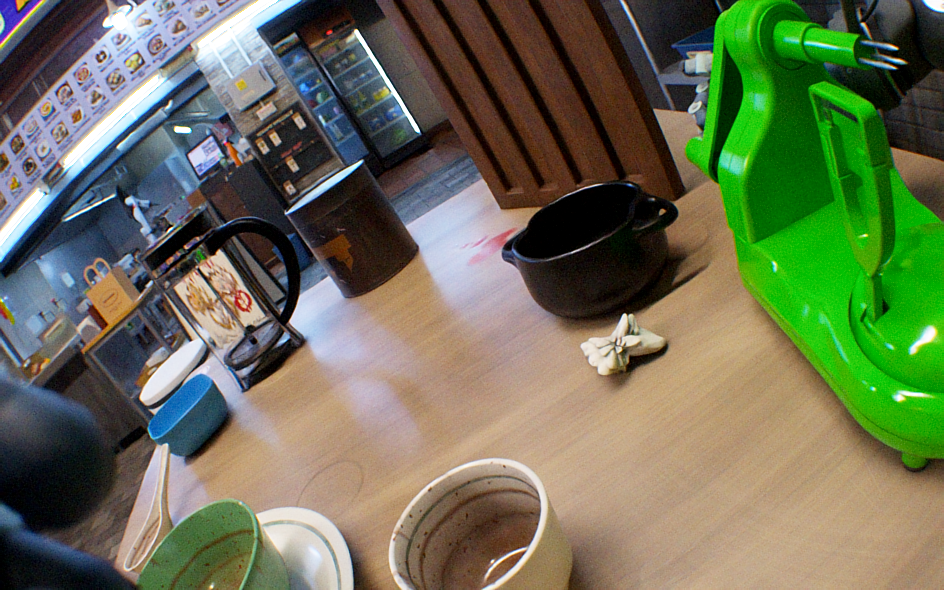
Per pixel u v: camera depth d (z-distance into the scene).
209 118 7.737
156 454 0.567
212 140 4.633
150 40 3.554
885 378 0.143
